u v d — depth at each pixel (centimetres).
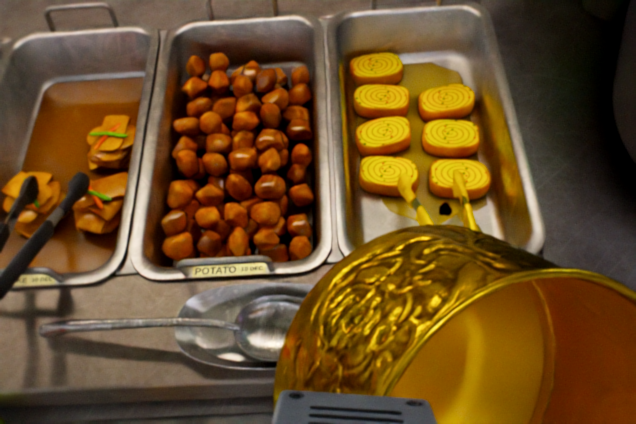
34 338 54.4
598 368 28.8
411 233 27.4
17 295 56.8
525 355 32.8
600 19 70.6
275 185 63.5
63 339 54.2
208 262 53.3
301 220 63.6
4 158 70.3
